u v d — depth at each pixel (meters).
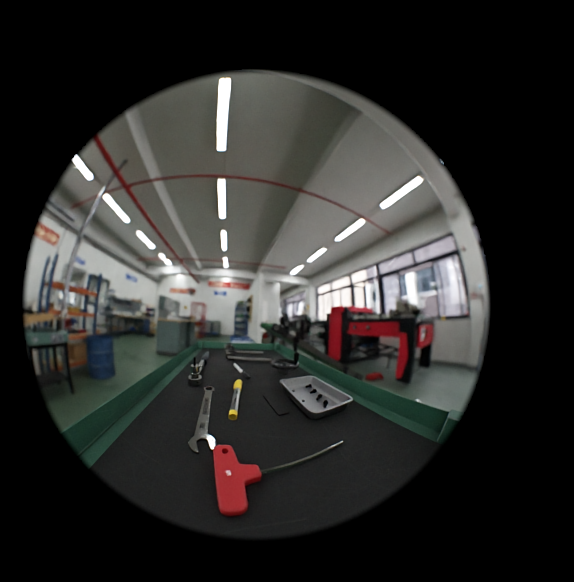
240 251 5.236
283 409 0.232
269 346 0.842
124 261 4.135
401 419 0.119
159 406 0.189
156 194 1.907
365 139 0.817
